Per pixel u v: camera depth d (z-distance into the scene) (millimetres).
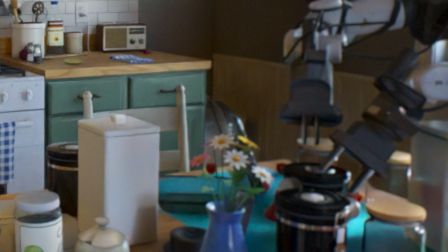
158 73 3192
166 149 3239
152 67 3141
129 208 1414
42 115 2954
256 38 3695
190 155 3293
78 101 3032
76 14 3675
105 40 3593
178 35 3934
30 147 2949
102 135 1388
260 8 3657
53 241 1222
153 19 3862
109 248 1231
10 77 2909
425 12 1829
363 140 1379
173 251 1377
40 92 2943
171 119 2214
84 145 1464
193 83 3245
